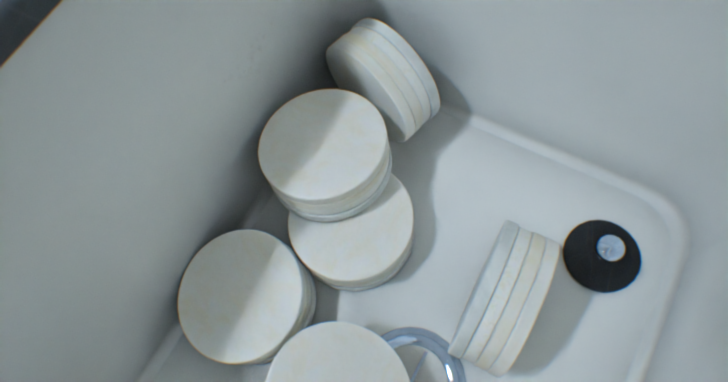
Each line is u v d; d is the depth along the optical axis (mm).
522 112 427
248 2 343
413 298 411
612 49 328
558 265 409
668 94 334
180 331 420
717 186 366
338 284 400
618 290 392
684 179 389
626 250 399
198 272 396
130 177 313
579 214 423
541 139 443
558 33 340
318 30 430
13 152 242
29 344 296
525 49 367
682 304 365
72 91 256
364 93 424
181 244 385
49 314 300
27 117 241
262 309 377
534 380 379
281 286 380
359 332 366
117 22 263
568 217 423
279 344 368
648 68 326
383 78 380
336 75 449
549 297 400
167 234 366
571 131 414
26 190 255
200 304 387
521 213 429
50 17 232
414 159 459
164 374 409
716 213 371
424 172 453
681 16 286
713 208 374
